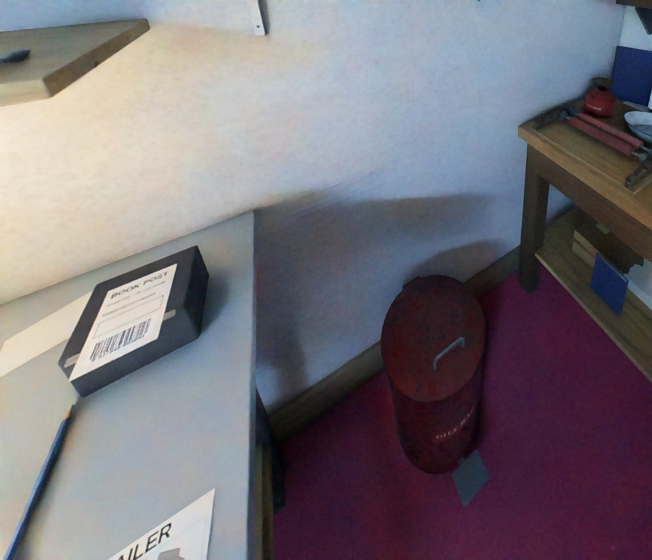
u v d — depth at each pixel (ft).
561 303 3.920
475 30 2.857
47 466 1.081
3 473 1.081
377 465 2.704
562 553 2.297
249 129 2.040
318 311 2.735
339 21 2.171
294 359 2.731
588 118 3.252
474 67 2.971
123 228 1.814
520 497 2.535
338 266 2.723
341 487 2.595
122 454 1.119
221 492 1.036
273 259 2.374
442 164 3.082
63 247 1.691
